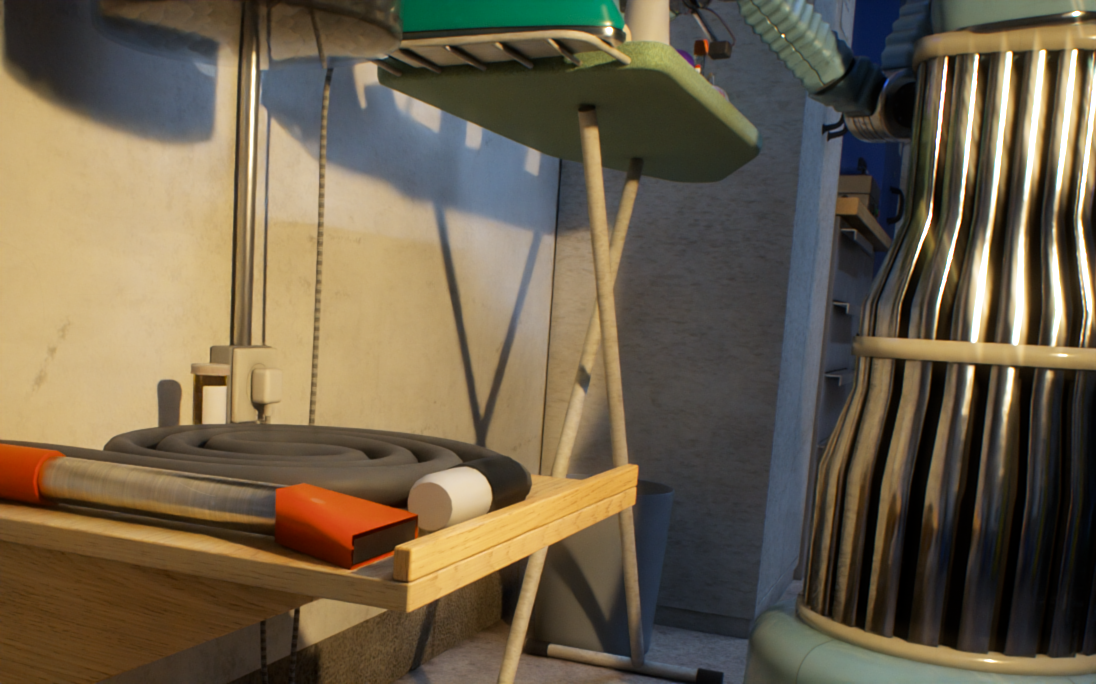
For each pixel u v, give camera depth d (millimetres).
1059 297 1178
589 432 2300
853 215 2603
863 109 1455
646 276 2207
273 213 1385
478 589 2153
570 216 2260
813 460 2701
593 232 1471
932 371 1244
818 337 2573
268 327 1405
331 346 1547
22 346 1046
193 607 761
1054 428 1187
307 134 1430
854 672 1253
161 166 1189
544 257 2243
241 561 702
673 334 2197
